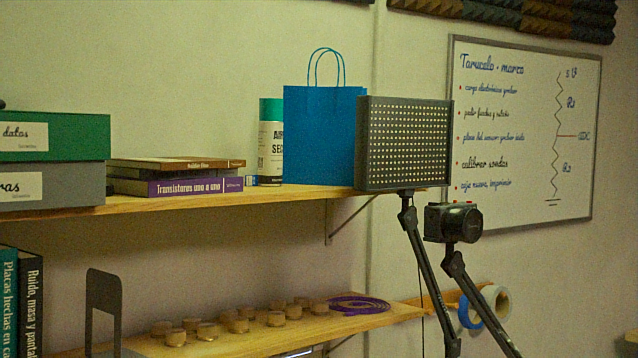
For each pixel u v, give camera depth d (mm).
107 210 1191
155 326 1496
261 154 1564
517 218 2478
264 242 1737
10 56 1311
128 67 1462
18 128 1056
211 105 1603
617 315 3058
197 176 1375
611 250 2981
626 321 3117
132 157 1483
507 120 2389
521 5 2341
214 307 1653
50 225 1382
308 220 1830
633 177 3060
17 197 1068
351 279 1956
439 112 1659
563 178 2664
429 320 2204
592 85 2747
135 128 1482
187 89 1558
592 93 2753
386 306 1787
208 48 1586
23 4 1320
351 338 1974
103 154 1148
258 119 1695
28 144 1067
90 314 1367
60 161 1106
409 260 2118
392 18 1983
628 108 2977
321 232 1864
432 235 1351
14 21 1312
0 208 1054
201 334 1484
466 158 2254
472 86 2243
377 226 1986
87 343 1379
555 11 2469
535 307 2618
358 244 1963
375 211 1976
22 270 1119
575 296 2809
